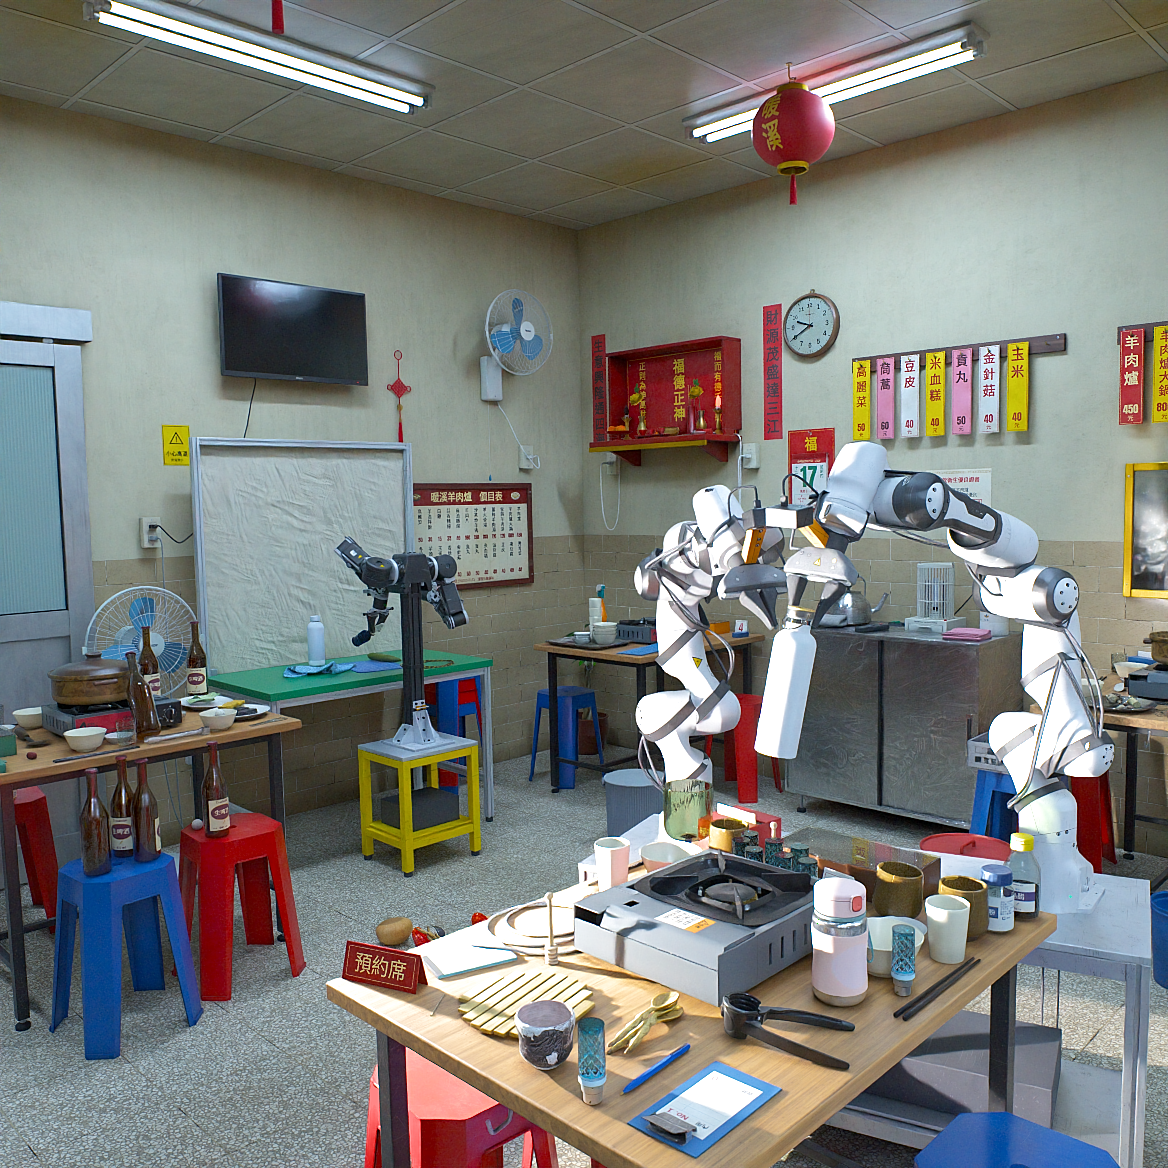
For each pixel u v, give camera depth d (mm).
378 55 3579
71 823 4076
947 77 3857
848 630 4491
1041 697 2057
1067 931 1980
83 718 3084
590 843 4339
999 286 4301
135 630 3926
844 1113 2162
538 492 5848
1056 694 2043
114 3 3034
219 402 4480
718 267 5299
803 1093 1202
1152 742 4011
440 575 4179
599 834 4458
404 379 5165
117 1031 2700
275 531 4504
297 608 4600
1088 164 4018
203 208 4388
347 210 4889
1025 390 4223
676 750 2437
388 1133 1523
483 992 1450
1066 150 4072
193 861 3052
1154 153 3851
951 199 4416
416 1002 1444
